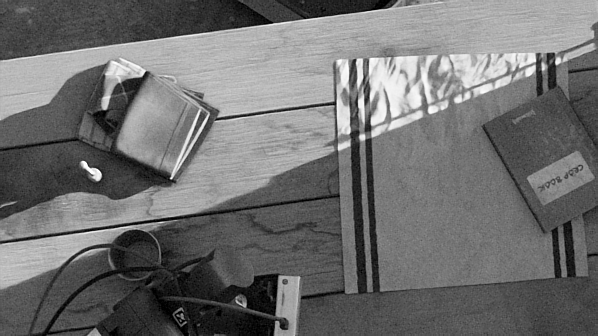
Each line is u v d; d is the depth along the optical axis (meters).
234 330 1.091
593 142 1.548
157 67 1.585
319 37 1.599
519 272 1.520
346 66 1.588
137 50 1.591
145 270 1.044
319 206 1.540
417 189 1.547
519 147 1.545
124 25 2.418
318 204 1.541
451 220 1.536
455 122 1.569
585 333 1.503
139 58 1.588
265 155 1.556
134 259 1.516
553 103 1.561
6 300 1.504
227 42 1.595
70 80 1.579
